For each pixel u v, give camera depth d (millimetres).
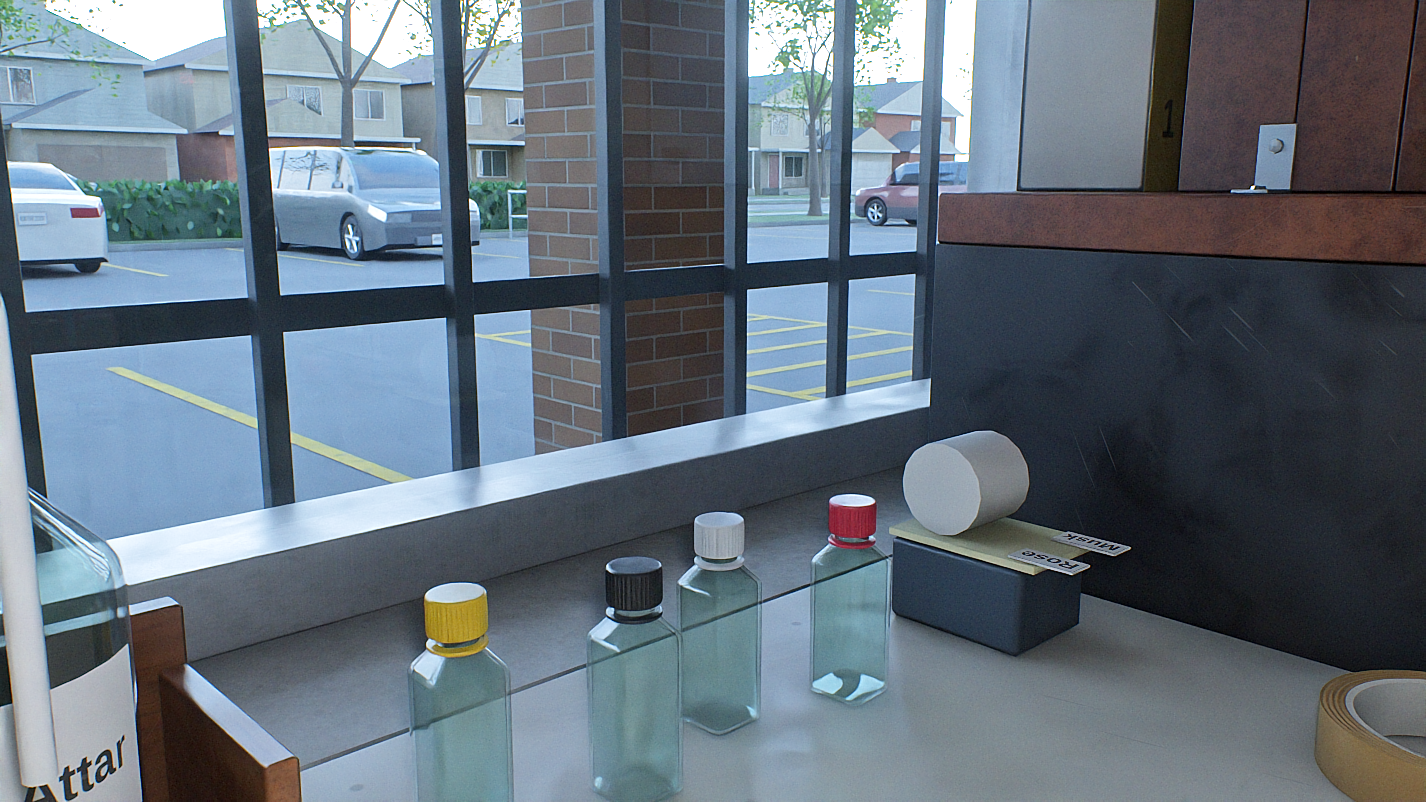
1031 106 703
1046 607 559
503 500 657
